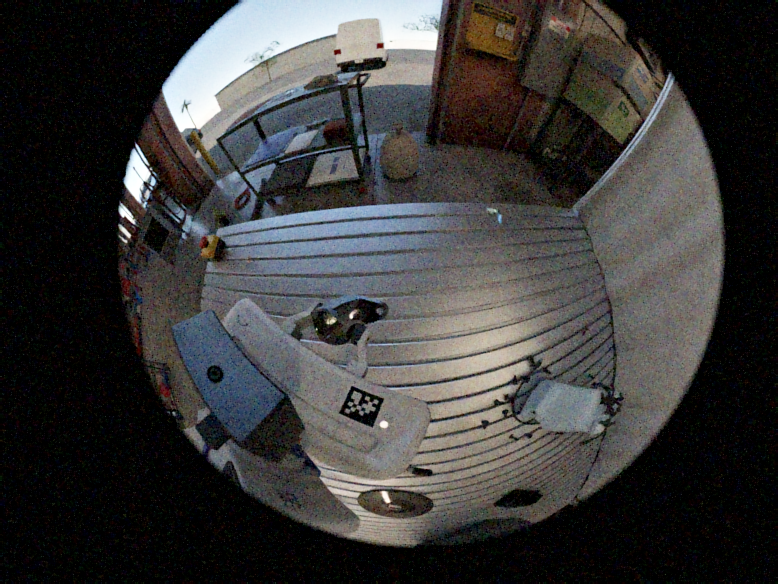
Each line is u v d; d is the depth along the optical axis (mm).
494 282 336
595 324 291
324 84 599
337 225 365
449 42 724
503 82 1044
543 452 132
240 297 260
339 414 69
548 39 427
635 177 203
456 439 185
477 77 1030
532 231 401
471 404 224
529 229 417
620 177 257
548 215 437
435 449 172
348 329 125
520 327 294
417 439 64
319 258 329
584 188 1513
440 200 1372
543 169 1805
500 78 1009
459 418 210
